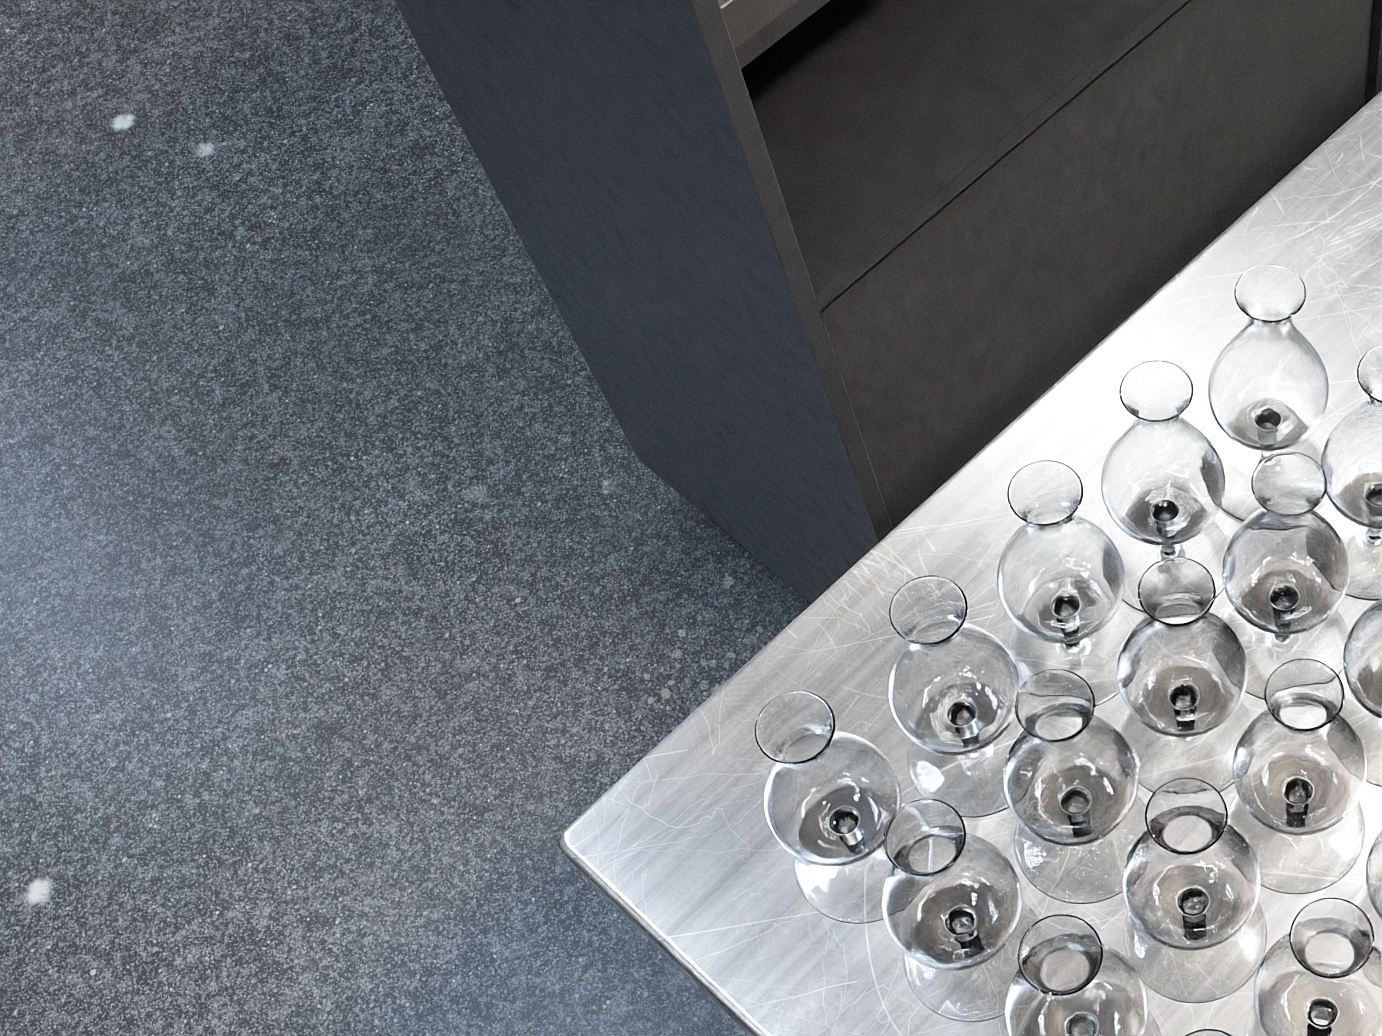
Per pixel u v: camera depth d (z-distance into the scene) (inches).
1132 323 32.54
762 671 29.69
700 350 51.93
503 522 70.07
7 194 76.90
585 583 68.97
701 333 50.64
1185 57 51.13
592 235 51.00
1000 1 47.89
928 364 50.58
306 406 72.29
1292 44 55.44
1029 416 31.72
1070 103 48.09
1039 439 31.53
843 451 49.54
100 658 67.64
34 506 70.40
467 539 69.76
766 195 40.26
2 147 78.00
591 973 62.69
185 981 62.49
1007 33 47.42
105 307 74.36
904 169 45.54
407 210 76.38
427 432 71.77
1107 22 47.58
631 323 54.92
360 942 63.10
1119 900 28.10
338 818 65.01
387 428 71.85
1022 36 47.38
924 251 47.07
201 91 79.23
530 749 66.14
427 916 63.51
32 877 64.03
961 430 54.25
